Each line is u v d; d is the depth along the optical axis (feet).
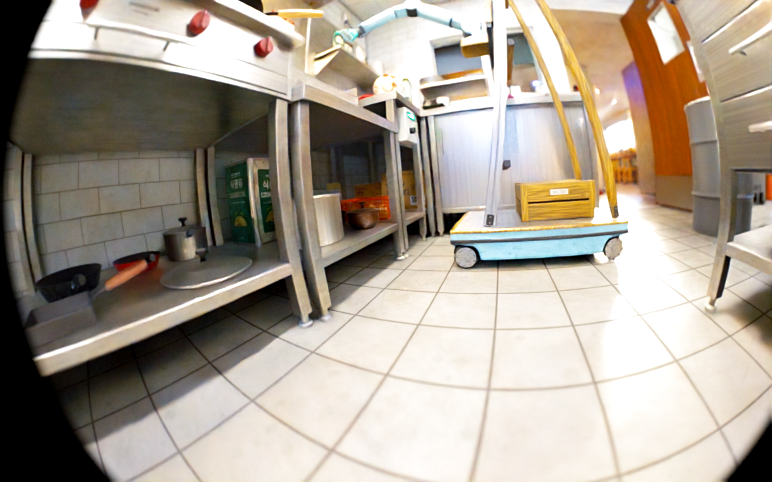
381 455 0.666
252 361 1.262
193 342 1.265
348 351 1.540
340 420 0.878
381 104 4.080
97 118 0.566
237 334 1.575
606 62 8.799
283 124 1.764
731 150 0.607
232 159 3.139
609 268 2.257
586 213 2.784
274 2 3.430
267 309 2.137
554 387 0.942
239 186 2.620
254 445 0.562
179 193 2.225
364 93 7.361
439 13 3.659
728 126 0.594
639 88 5.543
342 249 2.349
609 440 0.448
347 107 2.392
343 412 0.940
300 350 1.504
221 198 2.934
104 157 1.048
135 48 0.453
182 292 1.009
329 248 2.380
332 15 5.478
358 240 2.689
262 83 1.465
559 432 0.630
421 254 4.042
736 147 0.549
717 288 0.736
